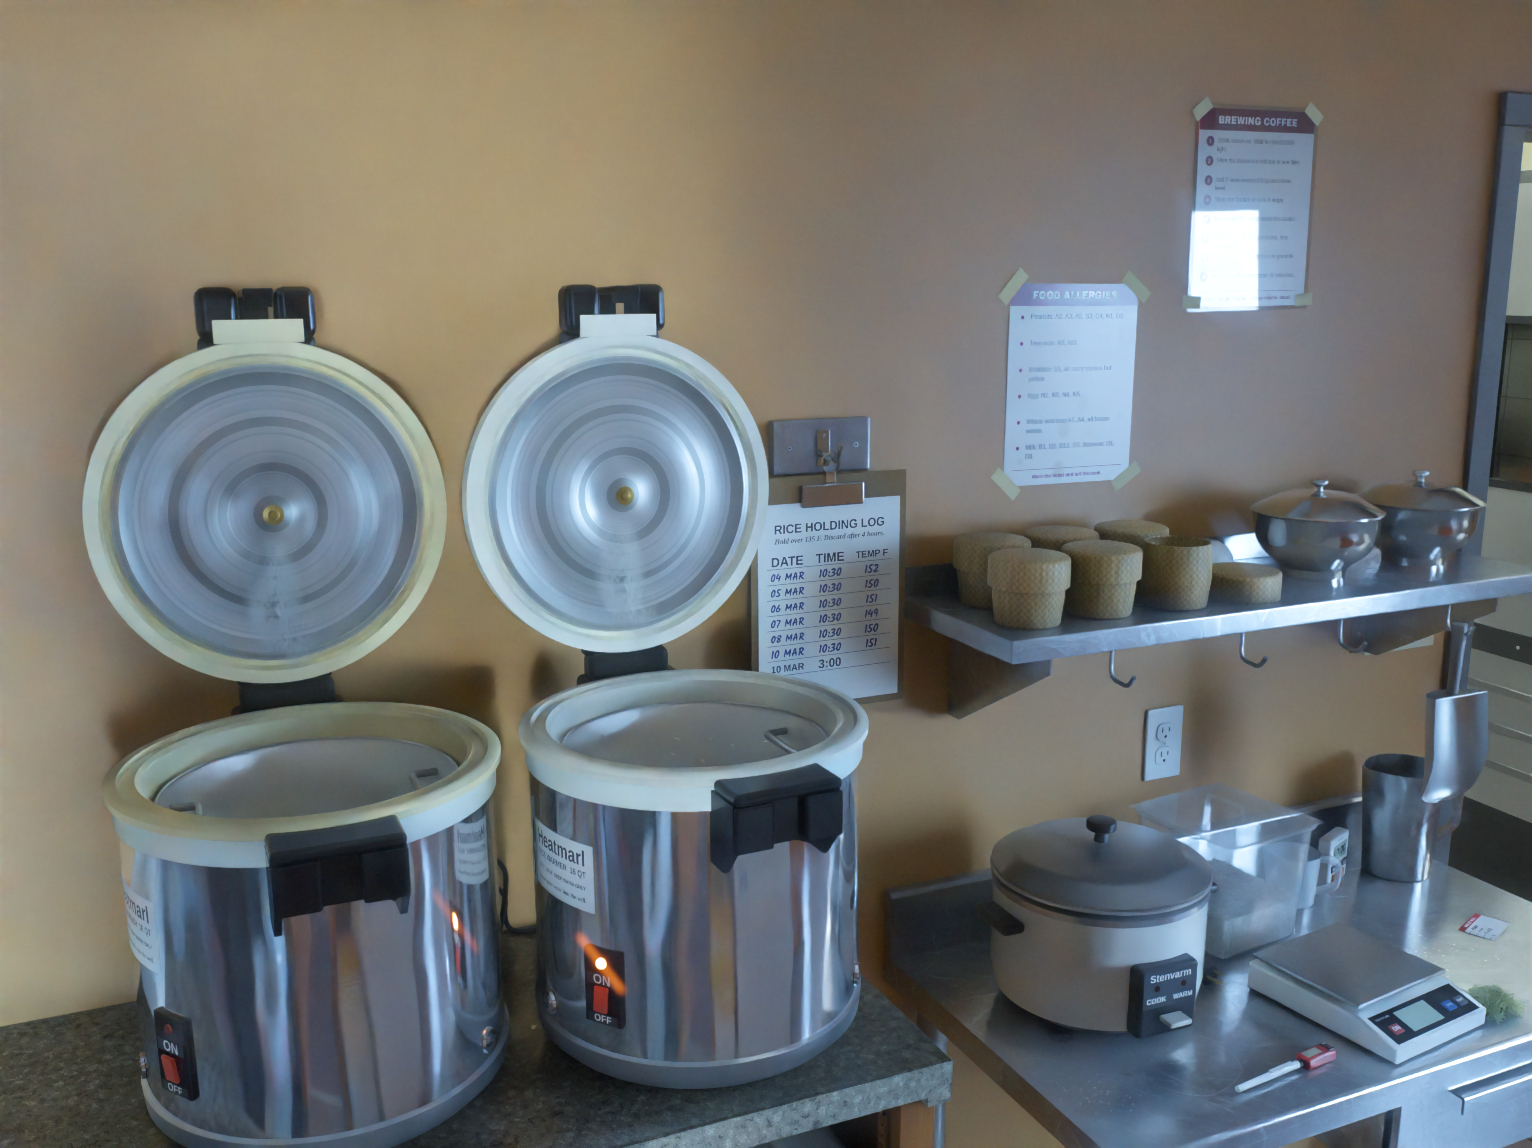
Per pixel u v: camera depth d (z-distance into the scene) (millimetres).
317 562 1502
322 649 1521
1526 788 3483
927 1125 1489
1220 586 1858
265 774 1461
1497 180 2203
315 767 1485
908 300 1823
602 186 1629
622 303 1666
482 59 1546
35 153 1388
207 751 1422
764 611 1776
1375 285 2152
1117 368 1979
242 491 1465
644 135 1638
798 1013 1388
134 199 1432
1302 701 2259
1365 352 2170
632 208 1649
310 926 1202
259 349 1443
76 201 1411
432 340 1583
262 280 1497
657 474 1613
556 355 1532
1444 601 1959
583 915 1364
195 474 1439
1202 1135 1575
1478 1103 1735
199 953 1208
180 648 1457
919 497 1887
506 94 1564
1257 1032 1790
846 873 1424
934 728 1970
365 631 1545
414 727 1479
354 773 1492
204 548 1453
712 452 1642
